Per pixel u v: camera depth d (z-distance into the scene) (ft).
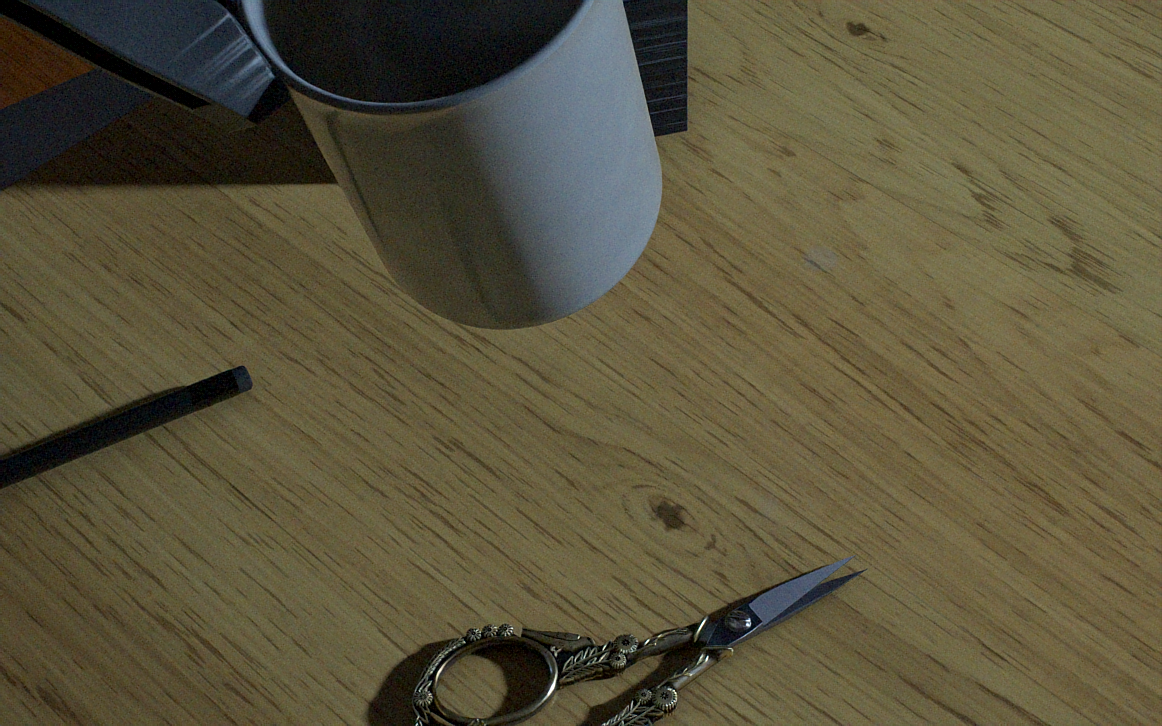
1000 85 2.102
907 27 2.171
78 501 1.782
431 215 1.327
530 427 1.818
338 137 1.276
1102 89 2.092
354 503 1.768
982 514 1.733
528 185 1.309
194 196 2.038
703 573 1.704
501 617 1.682
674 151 2.054
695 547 1.722
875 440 1.792
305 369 1.876
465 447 1.806
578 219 1.371
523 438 1.810
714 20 2.191
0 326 1.928
